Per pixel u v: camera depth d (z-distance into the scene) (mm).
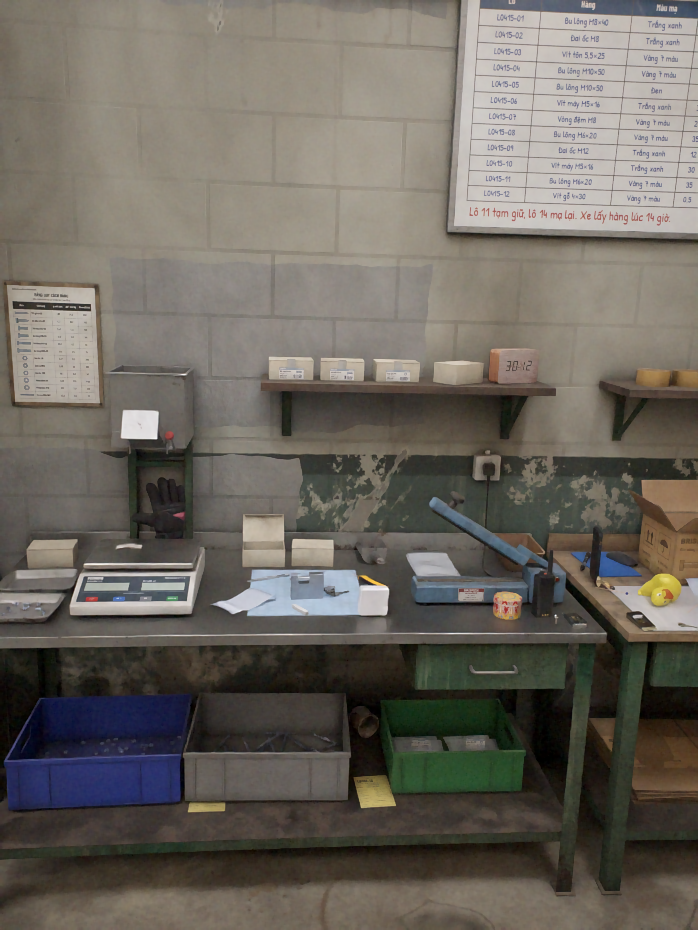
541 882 2358
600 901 2297
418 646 2109
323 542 2588
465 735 2707
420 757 2376
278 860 2408
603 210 2521
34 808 2286
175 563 2216
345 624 2117
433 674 2131
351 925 2179
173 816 2287
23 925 2156
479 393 2394
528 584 2278
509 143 2453
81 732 2610
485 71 2400
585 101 2443
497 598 2187
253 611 2174
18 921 2169
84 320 2481
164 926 2160
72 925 2158
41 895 2258
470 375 2445
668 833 2306
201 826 2248
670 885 2370
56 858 2397
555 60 2410
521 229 2512
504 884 2345
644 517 2644
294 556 2535
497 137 2446
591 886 2352
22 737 2382
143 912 2205
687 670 2188
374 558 2507
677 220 2547
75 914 2194
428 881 2345
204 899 2254
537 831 2273
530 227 2515
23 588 2234
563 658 2150
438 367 2443
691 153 2504
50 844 2167
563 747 2689
